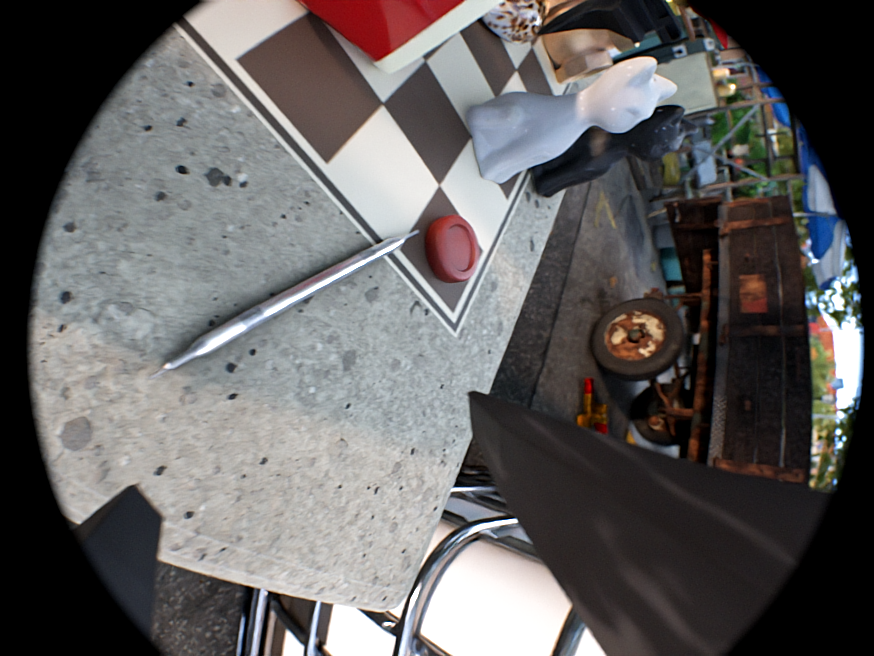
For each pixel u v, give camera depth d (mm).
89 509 89
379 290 170
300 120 138
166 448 106
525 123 196
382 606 176
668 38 211
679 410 1973
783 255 1684
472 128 215
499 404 61
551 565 53
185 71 105
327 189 148
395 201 176
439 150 199
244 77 120
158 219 104
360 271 162
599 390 2518
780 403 1401
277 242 134
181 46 102
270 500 132
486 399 65
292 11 131
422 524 192
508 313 253
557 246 1993
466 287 217
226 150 118
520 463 52
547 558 54
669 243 3762
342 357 155
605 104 166
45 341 81
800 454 1260
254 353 128
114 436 95
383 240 171
